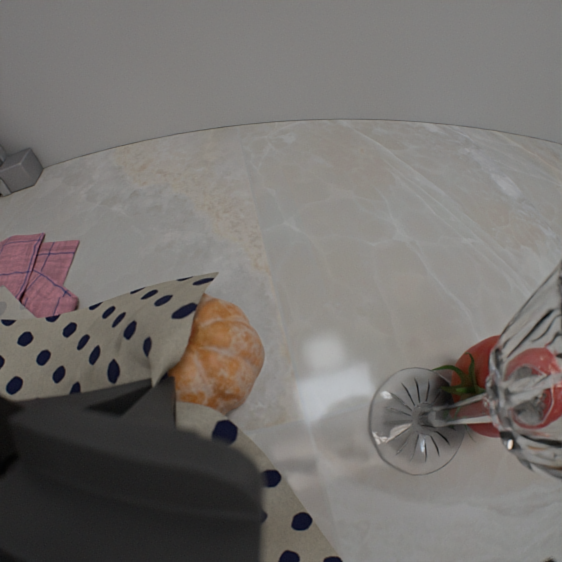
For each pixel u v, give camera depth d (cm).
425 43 24.4
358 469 13.1
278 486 11.0
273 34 22.5
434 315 18.3
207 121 29.8
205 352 11.1
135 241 21.2
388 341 17.2
